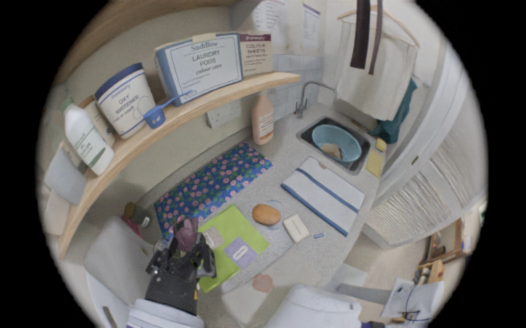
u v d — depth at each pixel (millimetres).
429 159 311
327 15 372
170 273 124
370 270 784
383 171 715
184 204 455
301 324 58
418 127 334
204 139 519
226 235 385
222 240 367
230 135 607
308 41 494
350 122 783
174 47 125
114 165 127
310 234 376
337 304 63
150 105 188
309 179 497
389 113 453
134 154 153
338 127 761
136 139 161
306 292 90
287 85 642
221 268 316
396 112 427
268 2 224
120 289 88
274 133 696
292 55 510
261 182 509
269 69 346
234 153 612
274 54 450
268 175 528
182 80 181
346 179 495
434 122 214
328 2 270
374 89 461
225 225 406
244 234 387
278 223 407
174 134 405
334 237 358
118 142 172
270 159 580
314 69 694
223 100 228
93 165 93
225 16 218
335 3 249
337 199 437
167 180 468
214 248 352
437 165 257
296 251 338
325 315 57
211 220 417
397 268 659
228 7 190
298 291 97
